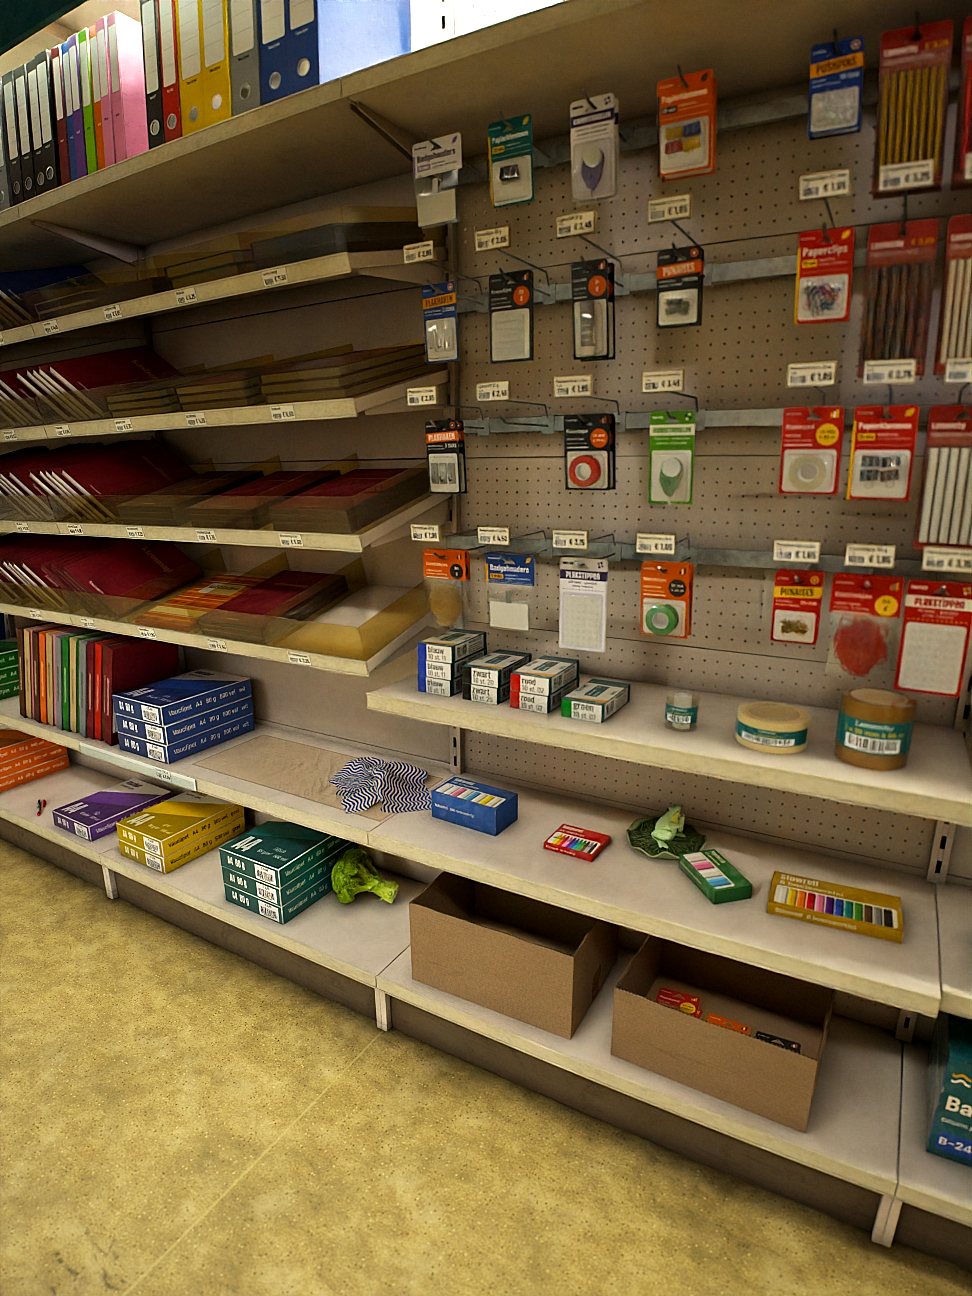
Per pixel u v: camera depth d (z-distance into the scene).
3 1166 1.275
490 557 1.387
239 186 1.562
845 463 1.230
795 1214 1.194
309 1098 1.451
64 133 1.567
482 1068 1.525
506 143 1.193
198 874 1.994
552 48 1.043
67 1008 1.689
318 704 2.005
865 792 1.007
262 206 1.690
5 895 2.151
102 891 2.183
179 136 1.398
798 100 1.102
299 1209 1.217
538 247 1.414
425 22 1.421
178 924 2.007
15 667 2.400
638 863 1.373
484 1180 1.274
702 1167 1.291
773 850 1.411
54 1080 1.478
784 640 1.154
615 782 1.594
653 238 1.303
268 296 1.780
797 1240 1.149
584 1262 1.127
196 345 1.942
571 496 1.498
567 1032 1.401
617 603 1.500
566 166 1.351
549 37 1.014
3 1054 1.541
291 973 1.789
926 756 1.102
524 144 1.179
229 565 2.064
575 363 1.431
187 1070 1.516
